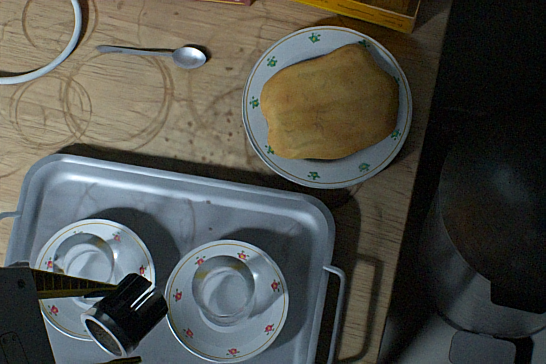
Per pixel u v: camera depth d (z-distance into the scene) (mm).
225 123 1355
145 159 1345
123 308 1068
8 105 1361
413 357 2035
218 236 1323
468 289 1813
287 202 1319
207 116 1357
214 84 1366
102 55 1374
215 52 1375
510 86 1841
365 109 1327
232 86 1365
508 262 1689
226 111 1358
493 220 1696
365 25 1382
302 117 1326
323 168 1327
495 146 1724
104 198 1333
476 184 1711
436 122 2038
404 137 1332
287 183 1338
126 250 1304
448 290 1901
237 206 1330
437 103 1967
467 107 1955
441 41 1377
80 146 1349
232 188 1316
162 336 1297
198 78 1367
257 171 1342
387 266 1316
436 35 1379
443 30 1380
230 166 1343
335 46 1360
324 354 1294
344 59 1342
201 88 1365
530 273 1687
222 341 1283
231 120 1356
